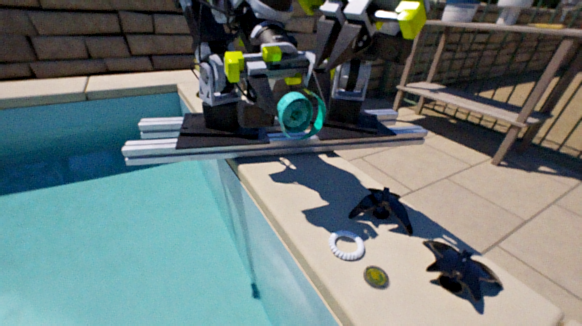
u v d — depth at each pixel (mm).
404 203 474
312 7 340
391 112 777
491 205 1296
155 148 533
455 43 3163
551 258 1025
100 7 1393
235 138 571
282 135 608
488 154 1776
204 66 515
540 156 1784
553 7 9232
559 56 1284
